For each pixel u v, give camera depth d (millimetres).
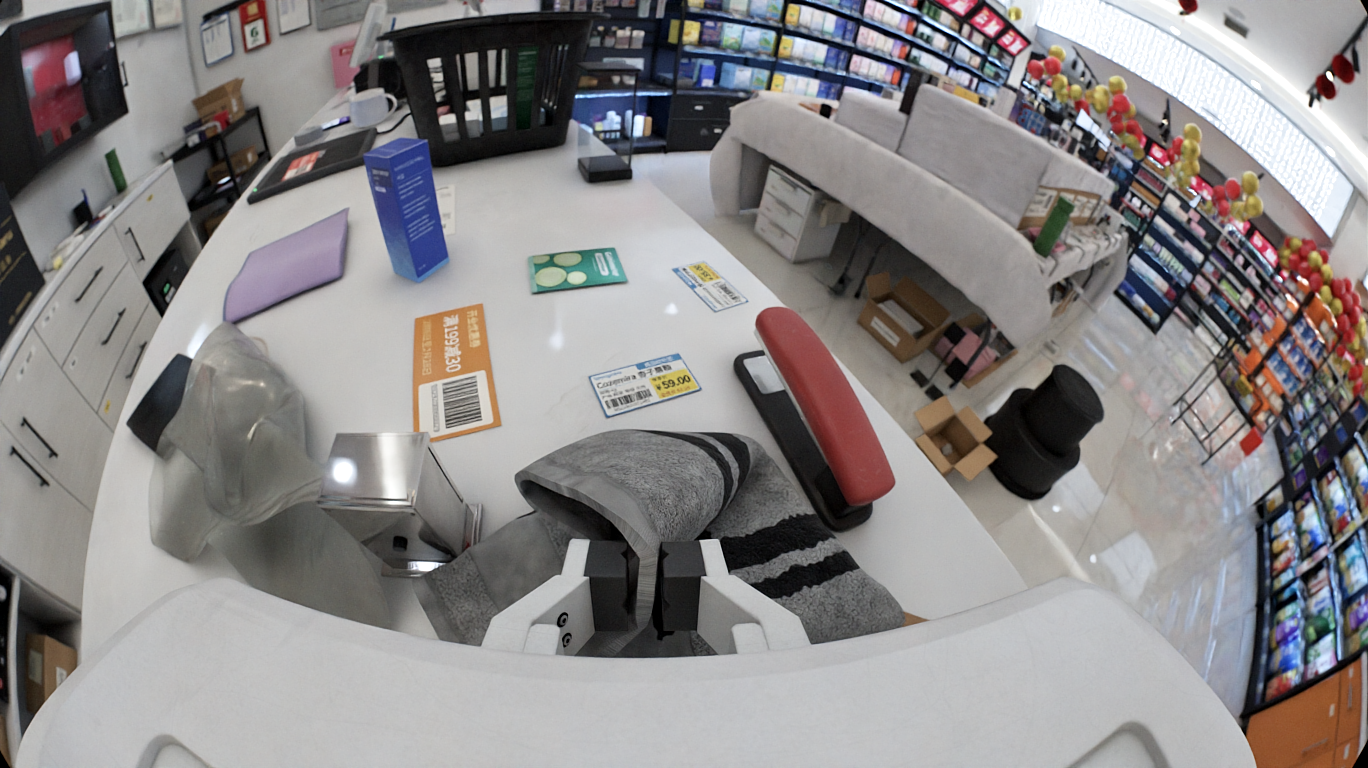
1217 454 1699
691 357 323
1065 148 1527
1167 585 1007
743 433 281
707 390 302
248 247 371
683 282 387
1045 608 55
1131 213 5256
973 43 3446
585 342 320
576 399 283
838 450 222
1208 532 1192
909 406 1585
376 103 692
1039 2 3199
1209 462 1617
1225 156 2230
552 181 516
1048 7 3189
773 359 265
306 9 1307
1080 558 1139
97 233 446
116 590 95
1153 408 1911
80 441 369
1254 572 927
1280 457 1905
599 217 456
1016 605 59
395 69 732
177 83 919
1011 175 1073
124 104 456
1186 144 1758
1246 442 1773
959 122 1164
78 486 328
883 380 1667
